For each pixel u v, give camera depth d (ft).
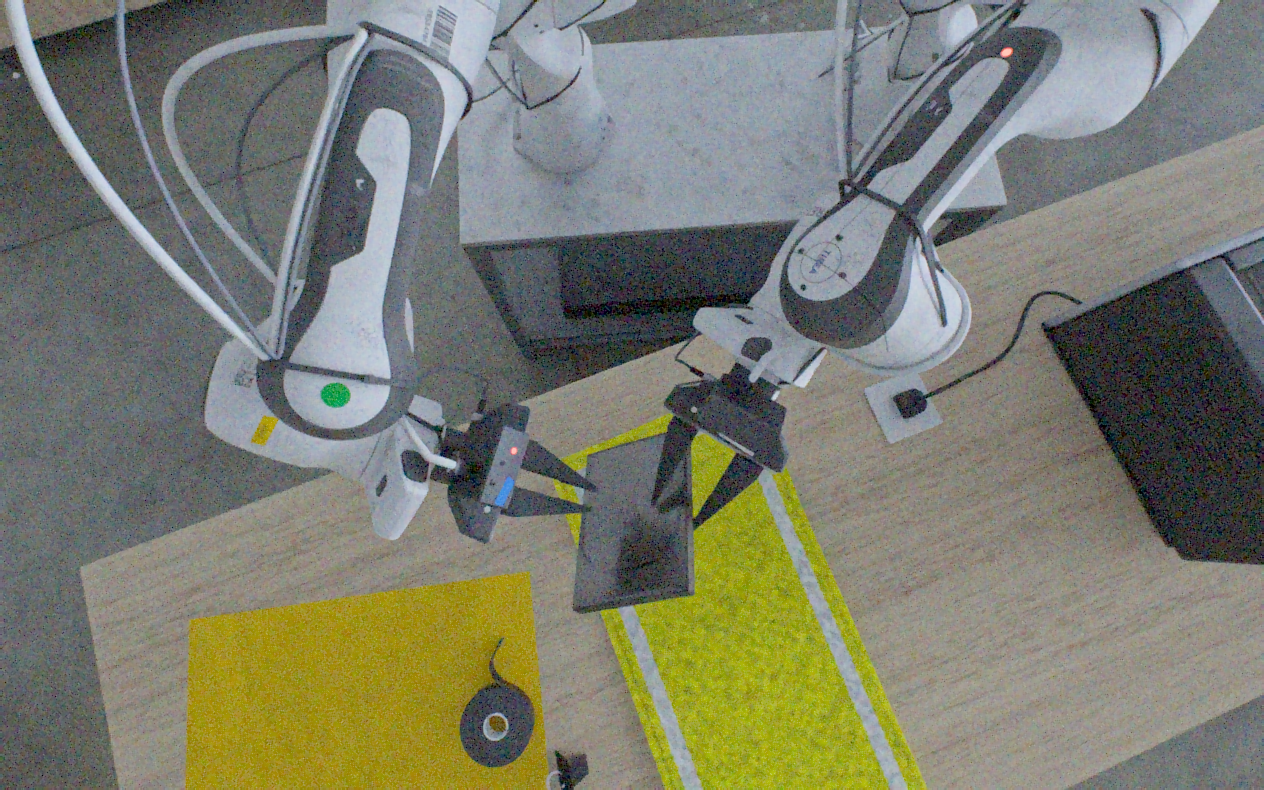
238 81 6.708
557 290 5.672
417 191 1.317
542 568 2.597
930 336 1.617
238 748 2.425
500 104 3.707
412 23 1.296
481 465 1.684
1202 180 3.062
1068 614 2.580
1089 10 1.417
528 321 5.599
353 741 2.436
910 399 2.629
